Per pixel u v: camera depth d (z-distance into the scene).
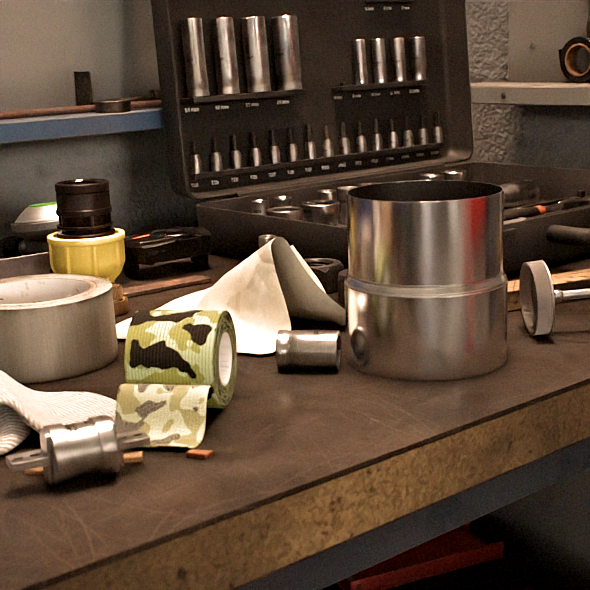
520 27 1.340
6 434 0.558
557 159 1.371
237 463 0.528
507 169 1.290
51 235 0.925
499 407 0.592
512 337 0.727
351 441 0.550
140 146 1.206
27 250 1.034
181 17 1.086
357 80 1.228
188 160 1.105
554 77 1.314
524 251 0.904
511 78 1.365
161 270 0.992
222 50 1.093
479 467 0.581
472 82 1.458
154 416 0.571
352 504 0.522
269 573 0.494
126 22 1.136
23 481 0.516
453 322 0.634
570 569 1.474
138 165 1.209
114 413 0.590
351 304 0.665
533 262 0.721
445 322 0.633
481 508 0.646
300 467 0.519
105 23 1.121
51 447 0.499
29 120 0.998
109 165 1.186
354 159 1.250
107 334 0.697
